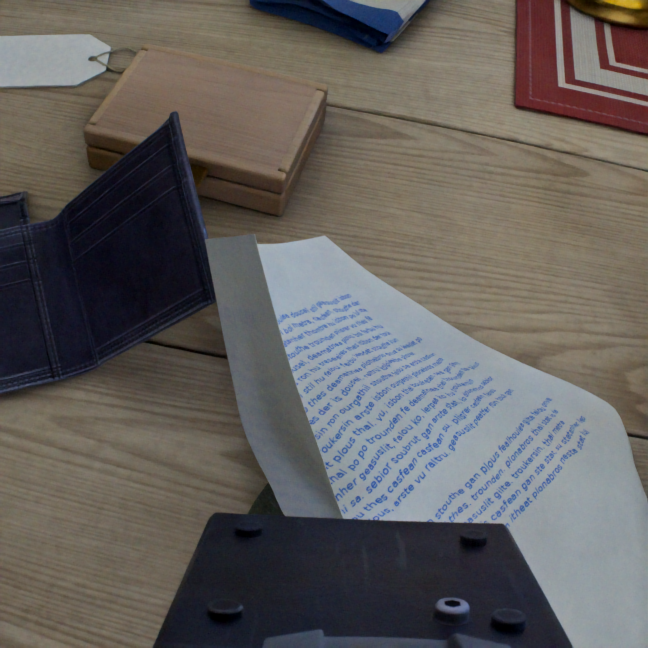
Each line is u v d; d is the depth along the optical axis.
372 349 0.354
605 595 0.309
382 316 0.389
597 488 0.327
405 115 0.490
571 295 0.425
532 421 0.339
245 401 0.272
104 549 0.333
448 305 0.415
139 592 0.324
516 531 0.314
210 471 0.357
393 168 0.464
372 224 0.440
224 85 0.452
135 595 0.324
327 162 0.462
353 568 0.173
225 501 0.350
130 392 0.374
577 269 0.435
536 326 0.412
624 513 0.326
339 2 0.519
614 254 0.443
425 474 0.307
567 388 0.375
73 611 0.317
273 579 0.165
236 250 0.239
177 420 0.369
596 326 0.415
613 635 0.304
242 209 0.439
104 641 0.312
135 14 0.526
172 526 0.341
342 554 0.180
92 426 0.363
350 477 0.300
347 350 0.347
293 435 0.250
